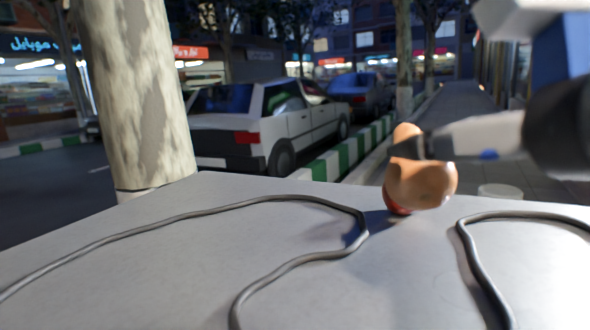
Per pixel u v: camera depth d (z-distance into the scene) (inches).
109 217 20.32
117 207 22.00
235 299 11.11
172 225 18.40
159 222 18.15
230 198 22.05
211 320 10.67
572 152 5.90
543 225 15.05
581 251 12.81
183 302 11.68
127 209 21.47
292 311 10.80
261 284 12.00
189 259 14.61
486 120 7.13
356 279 12.23
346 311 10.60
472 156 7.28
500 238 14.23
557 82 6.52
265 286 12.25
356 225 16.64
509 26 6.29
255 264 13.80
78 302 12.15
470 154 7.29
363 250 14.22
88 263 14.93
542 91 6.62
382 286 11.70
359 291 11.54
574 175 6.35
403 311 10.38
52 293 12.85
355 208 18.77
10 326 11.17
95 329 10.68
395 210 16.73
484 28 6.65
